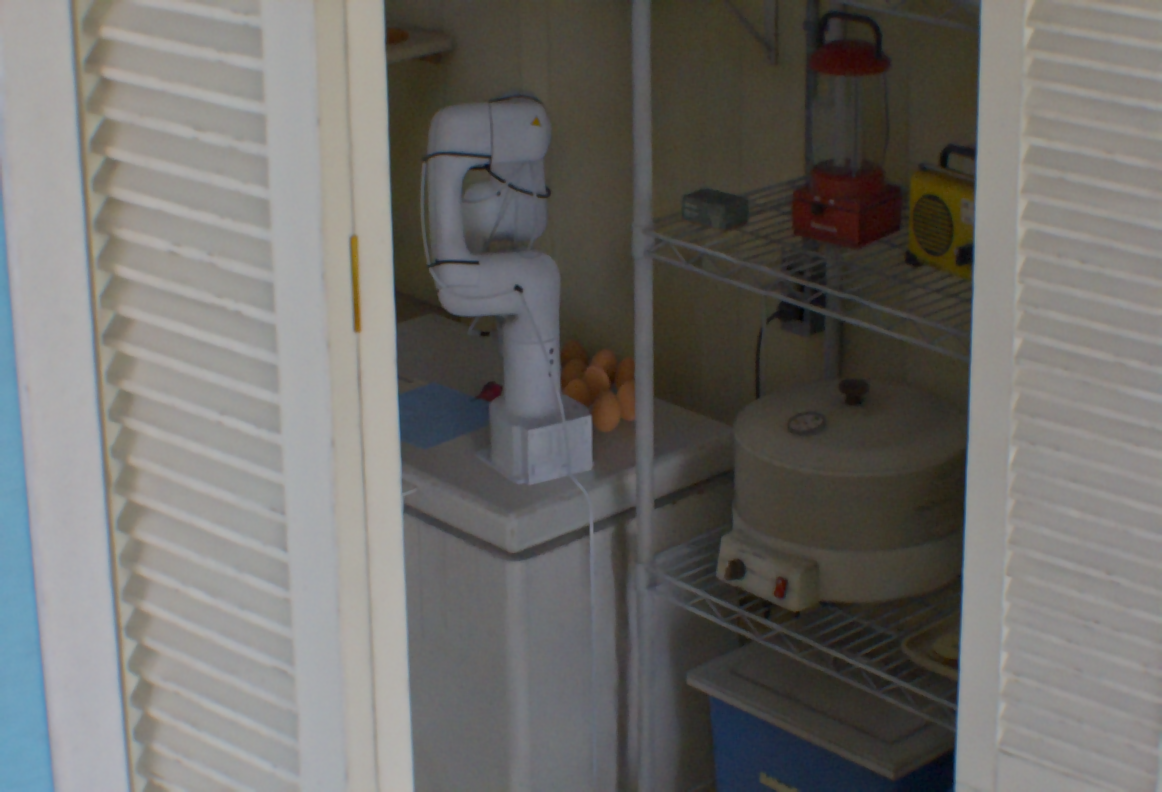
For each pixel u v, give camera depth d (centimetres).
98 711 188.7
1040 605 264.2
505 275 363.9
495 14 423.3
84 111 180.5
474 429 387.4
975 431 264.0
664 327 408.9
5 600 182.5
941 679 360.4
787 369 390.0
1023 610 267.1
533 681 367.8
